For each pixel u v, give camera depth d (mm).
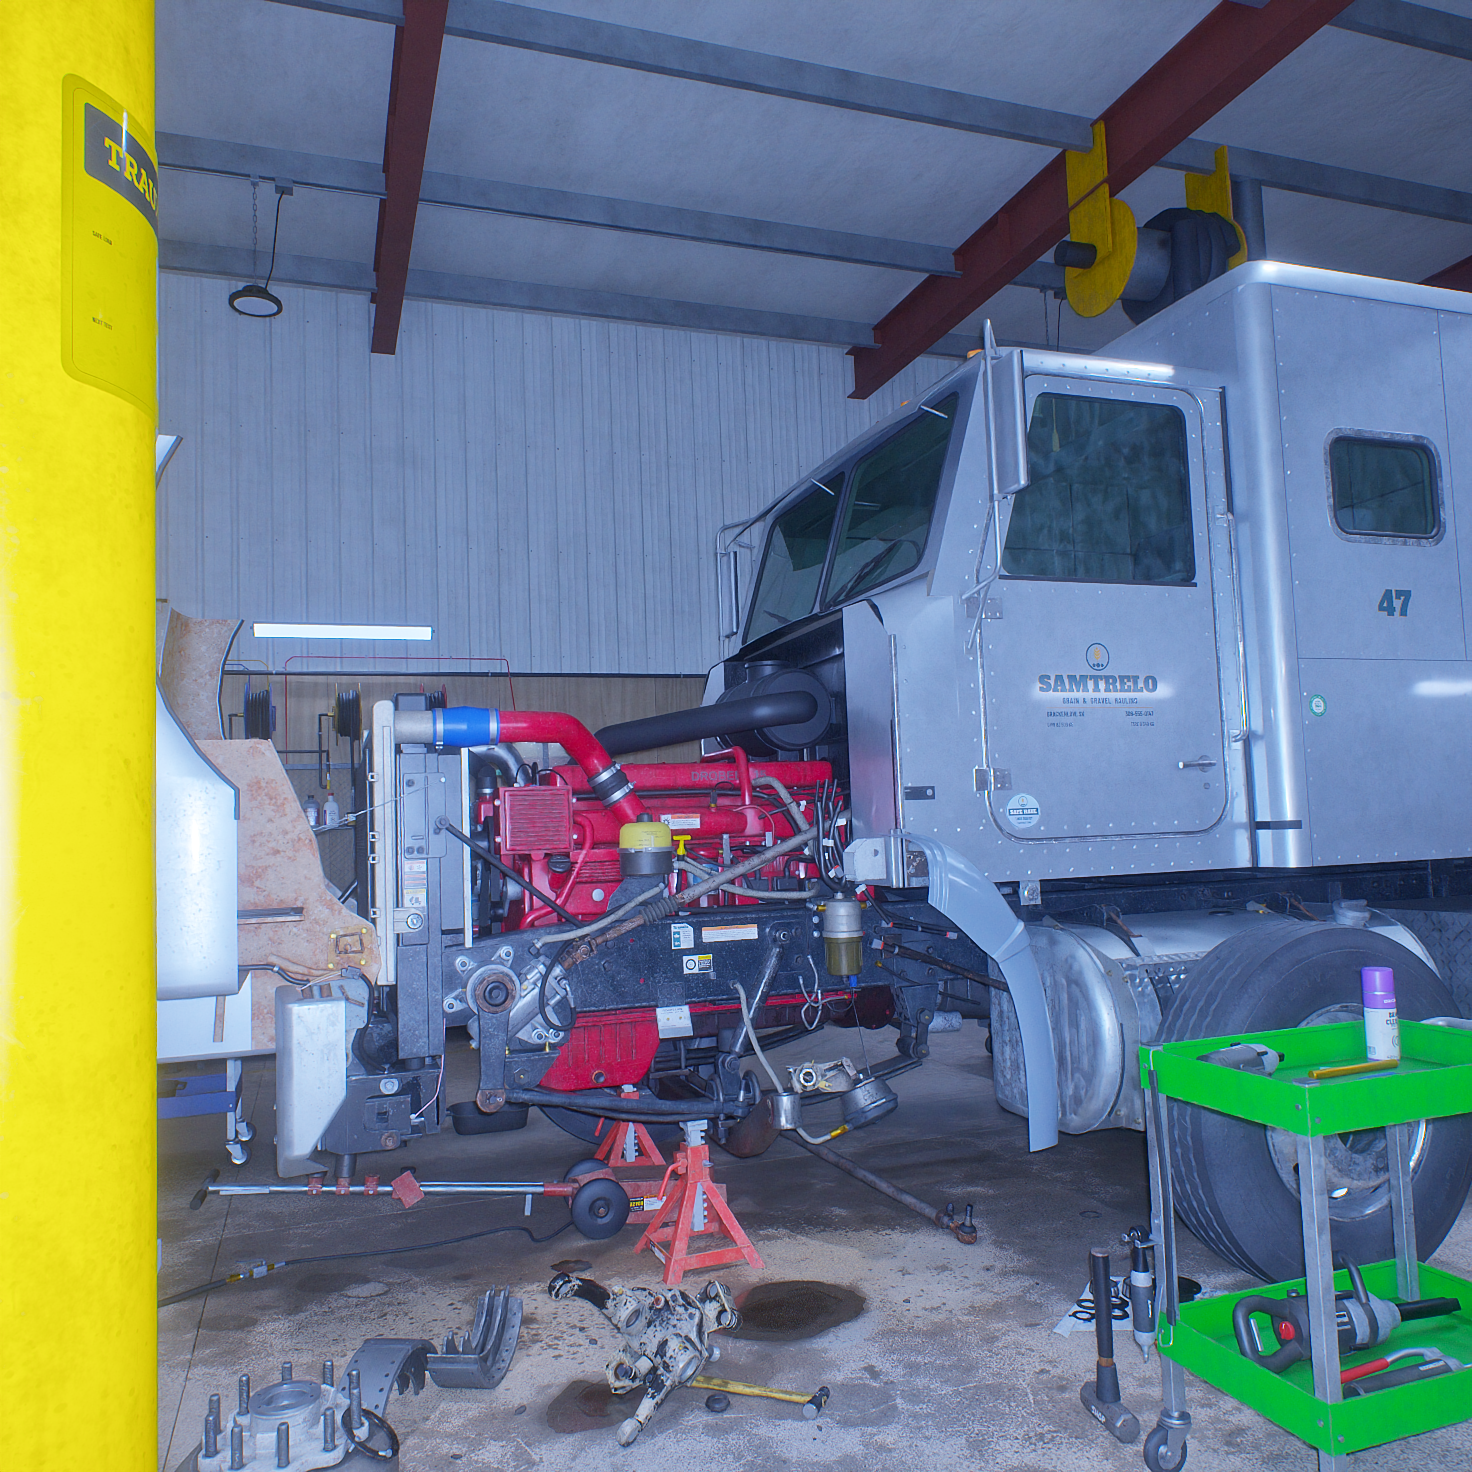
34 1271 847
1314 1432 2102
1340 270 8914
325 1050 2786
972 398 3791
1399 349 4210
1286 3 5595
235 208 7443
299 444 8536
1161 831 3890
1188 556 4063
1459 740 4152
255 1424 2352
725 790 4205
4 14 898
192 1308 3548
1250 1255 3173
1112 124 6820
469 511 8917
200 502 8273
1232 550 4005
